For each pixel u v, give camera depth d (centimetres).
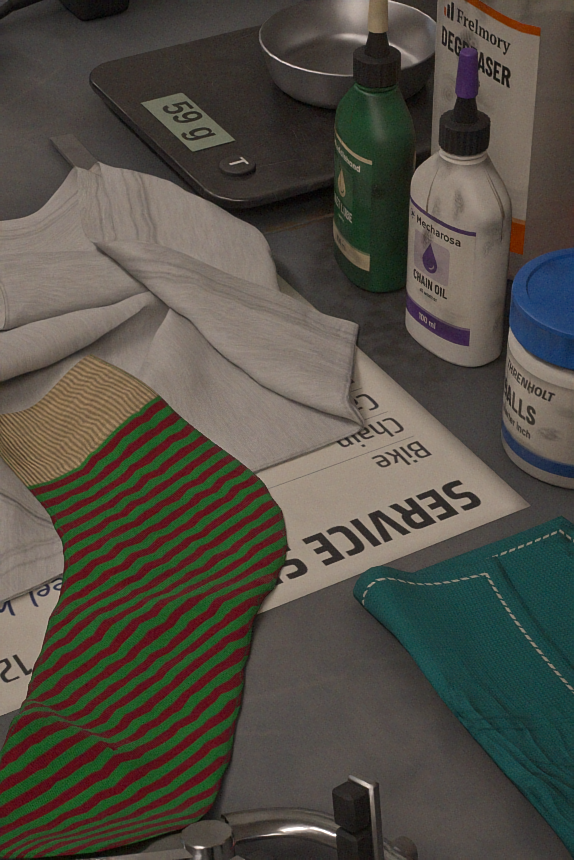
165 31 111.5
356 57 84.2
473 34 85.2
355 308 88.2
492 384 83.4
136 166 98.8
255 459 78.8
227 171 94.3
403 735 66.8
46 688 68.2
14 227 93.6
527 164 85.8
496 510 76.5
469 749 66.2
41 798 64.0
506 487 77.7
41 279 86.0
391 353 85.3
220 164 94.8
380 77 84.1
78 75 107.1
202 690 68.0
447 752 66.1
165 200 89.9
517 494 77.3
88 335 83.5
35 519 74.9
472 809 64.0
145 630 70.2
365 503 76.9
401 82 98.4
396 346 85.7
